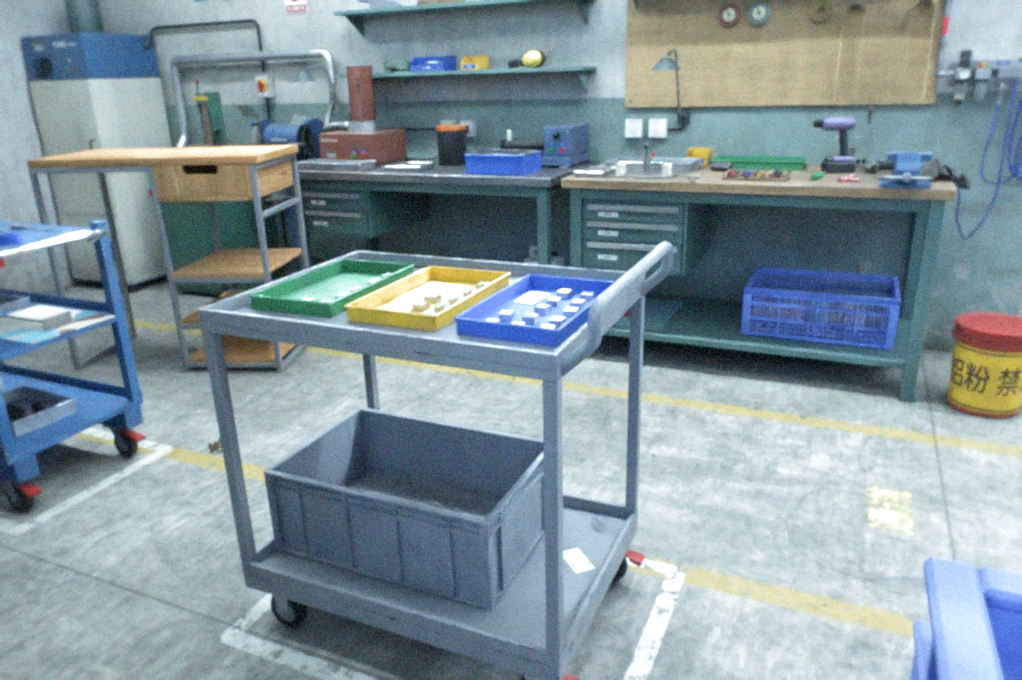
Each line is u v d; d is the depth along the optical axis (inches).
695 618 73.32
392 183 145.57
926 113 128.03
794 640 70.12
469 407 121.38
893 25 125.44
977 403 112.07
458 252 174.73
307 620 74.76
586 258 133.99
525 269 74.06
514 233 167.24
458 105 163.28
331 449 79.78
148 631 73.96
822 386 124.96
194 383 134.70
